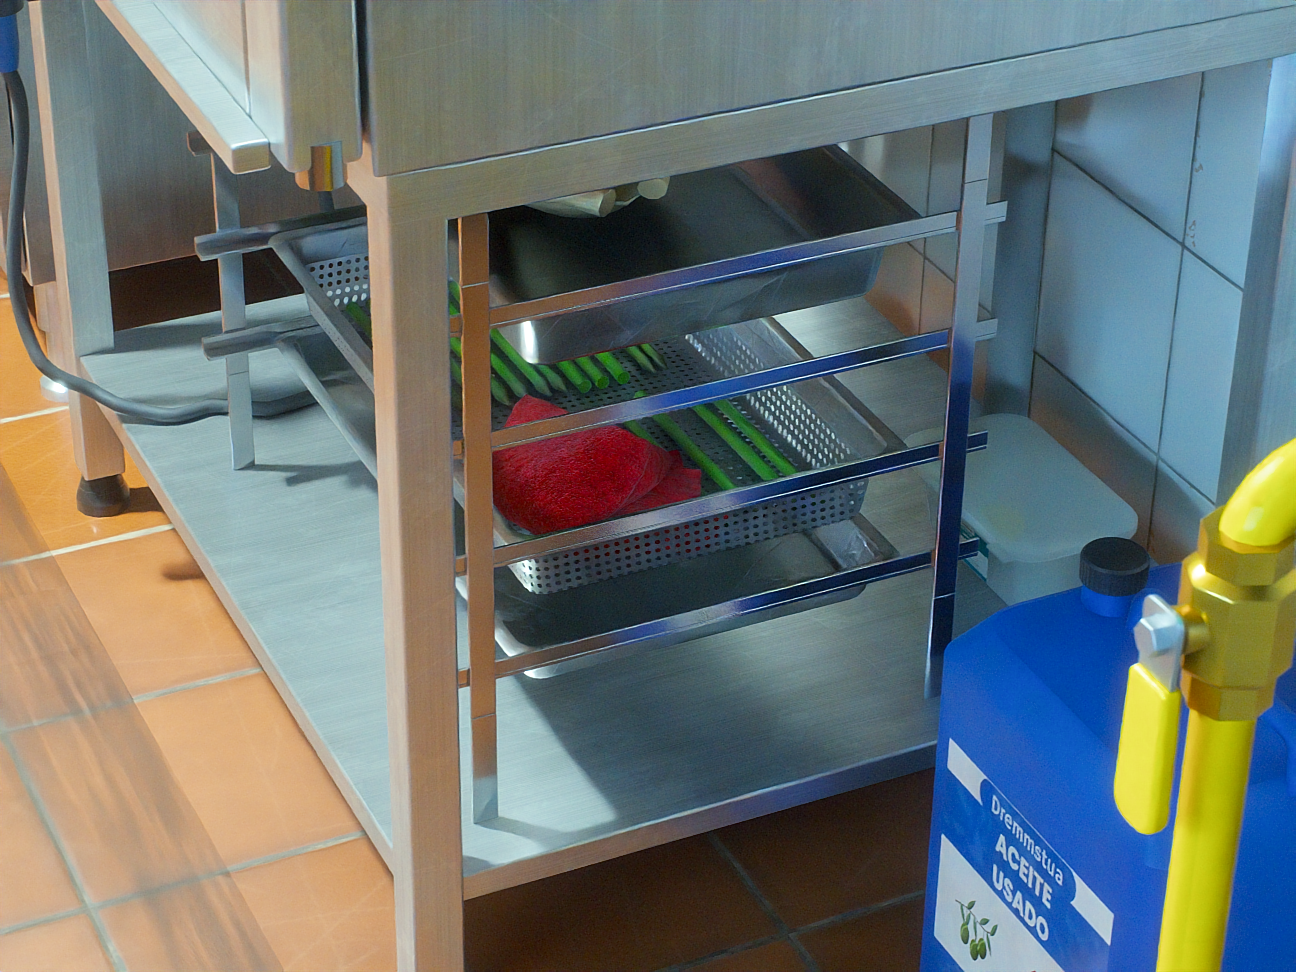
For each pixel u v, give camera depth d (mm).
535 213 2318
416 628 2063
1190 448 2598
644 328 2133
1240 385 2326
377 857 2491
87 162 2738
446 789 2144
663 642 2278
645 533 2220
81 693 2677
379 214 1910
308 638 2448
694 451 2370
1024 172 2528
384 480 2023
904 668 2424
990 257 2842
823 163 2273
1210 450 2570
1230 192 2460
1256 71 2391
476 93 1874
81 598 2805
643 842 2259
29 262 2984
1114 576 2134
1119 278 2643
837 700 2386
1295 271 2255
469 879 2202
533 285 2220
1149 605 964
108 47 2909
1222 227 2482
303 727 2376
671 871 2481
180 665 2717
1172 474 2633
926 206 2934
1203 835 1008
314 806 2547
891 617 2484
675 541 2239
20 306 2686
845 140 2019
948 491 2290
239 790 2564
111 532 2900
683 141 1963
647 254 2263
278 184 3061
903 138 2947
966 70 2034
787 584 2292
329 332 2522
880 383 2808
